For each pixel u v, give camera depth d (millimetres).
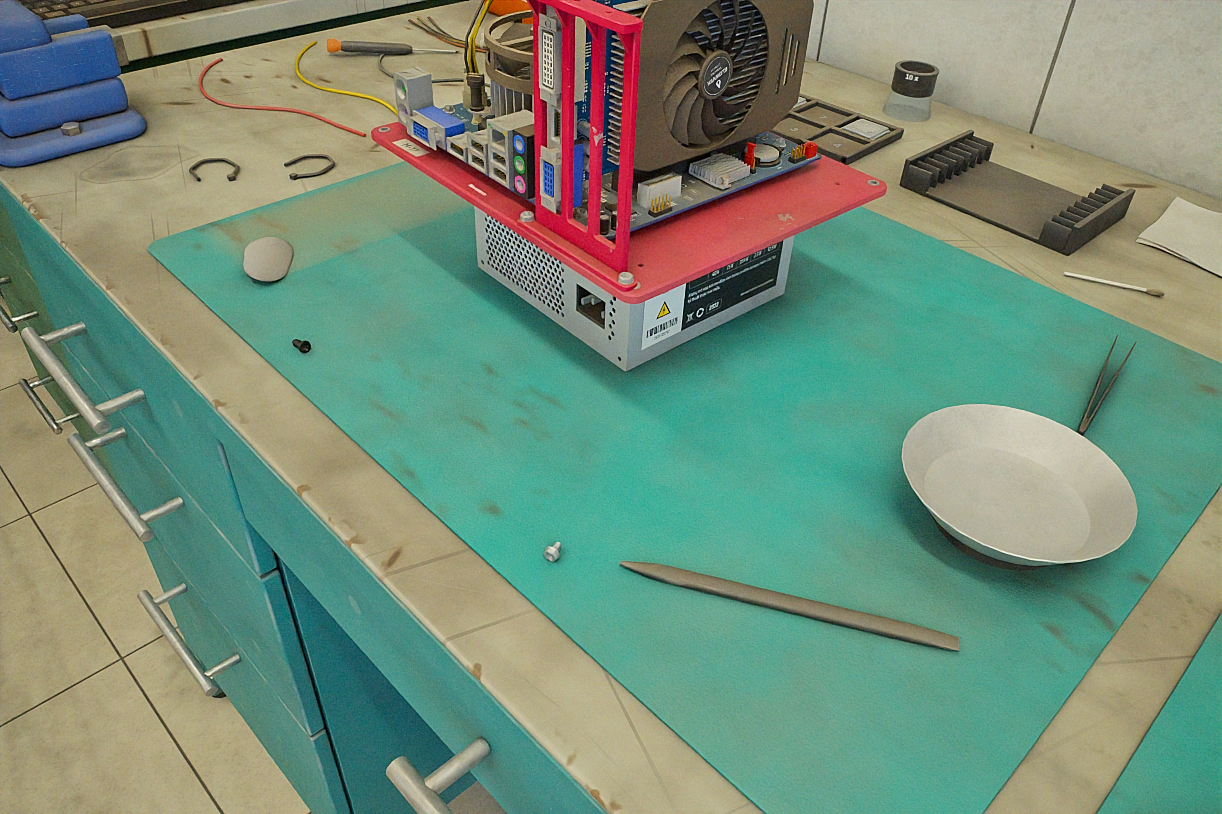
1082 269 655
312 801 960
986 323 589
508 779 438
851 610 396
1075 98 817
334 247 626
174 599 1080
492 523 433
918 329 580
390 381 514
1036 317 598
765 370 538
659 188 476
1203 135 756
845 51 964
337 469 460
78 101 732
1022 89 848
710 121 482
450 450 472
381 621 480
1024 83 844
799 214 496
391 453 468
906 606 405
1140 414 522
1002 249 672
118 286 581
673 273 442
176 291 579
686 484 460
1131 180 782
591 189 424
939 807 333
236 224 646
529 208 487
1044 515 435
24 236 787
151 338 541
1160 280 648
